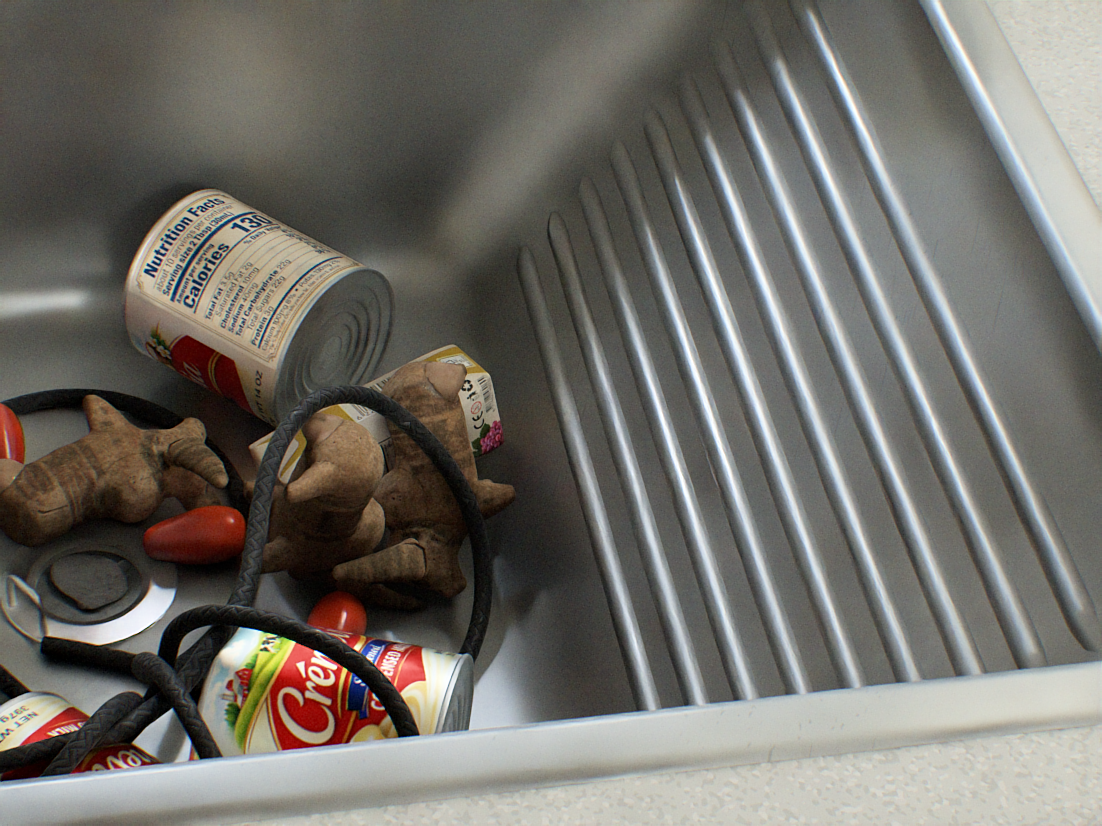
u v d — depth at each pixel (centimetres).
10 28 112.4
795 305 101.7
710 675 97.1
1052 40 99.0
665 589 100.7
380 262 123.5
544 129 119.6
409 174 121.0
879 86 102.9
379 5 115.0
